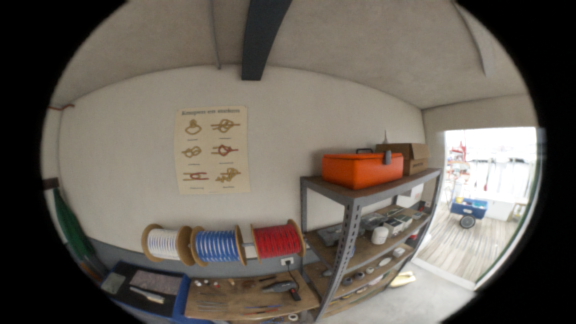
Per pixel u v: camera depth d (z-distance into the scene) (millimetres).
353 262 423
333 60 583
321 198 775
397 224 555
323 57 562
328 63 619
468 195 2283
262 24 234
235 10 206
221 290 458
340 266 363
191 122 546
